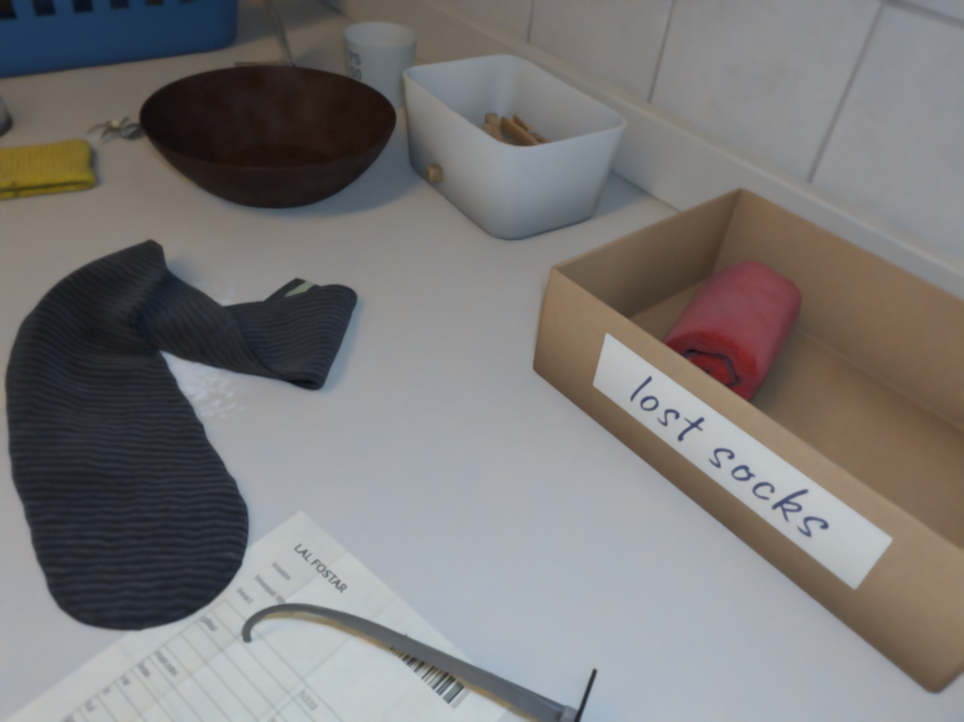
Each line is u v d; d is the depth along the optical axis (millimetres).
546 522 351
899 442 409
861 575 306
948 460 402
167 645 290
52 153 546
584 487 369
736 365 377
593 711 286
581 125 563
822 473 303
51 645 286
